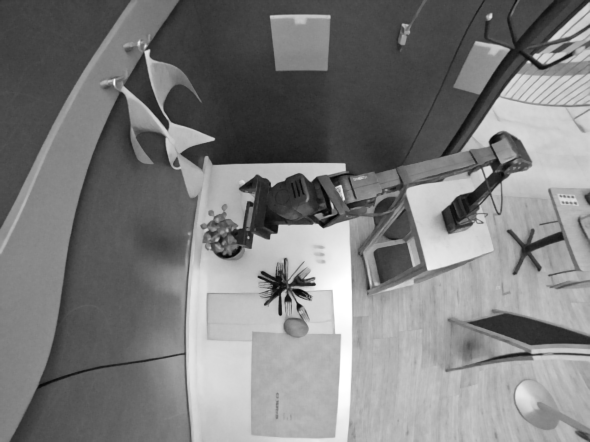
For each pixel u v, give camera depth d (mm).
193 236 959
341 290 956
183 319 845
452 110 1258
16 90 257
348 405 812
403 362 1730
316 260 994
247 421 794
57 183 307
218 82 1162
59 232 315
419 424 1530
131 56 449
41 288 275
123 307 515
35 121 276
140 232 616
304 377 852
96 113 382
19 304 248
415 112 1325
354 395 1664
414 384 1661
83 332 362
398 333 1807
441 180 2050
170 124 665
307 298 929
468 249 952
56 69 299
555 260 1905
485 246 952
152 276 668
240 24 851
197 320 926
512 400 1533
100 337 409
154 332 642
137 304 578
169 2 545
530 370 1599
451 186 1042
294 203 451
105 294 453
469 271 1932
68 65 316
